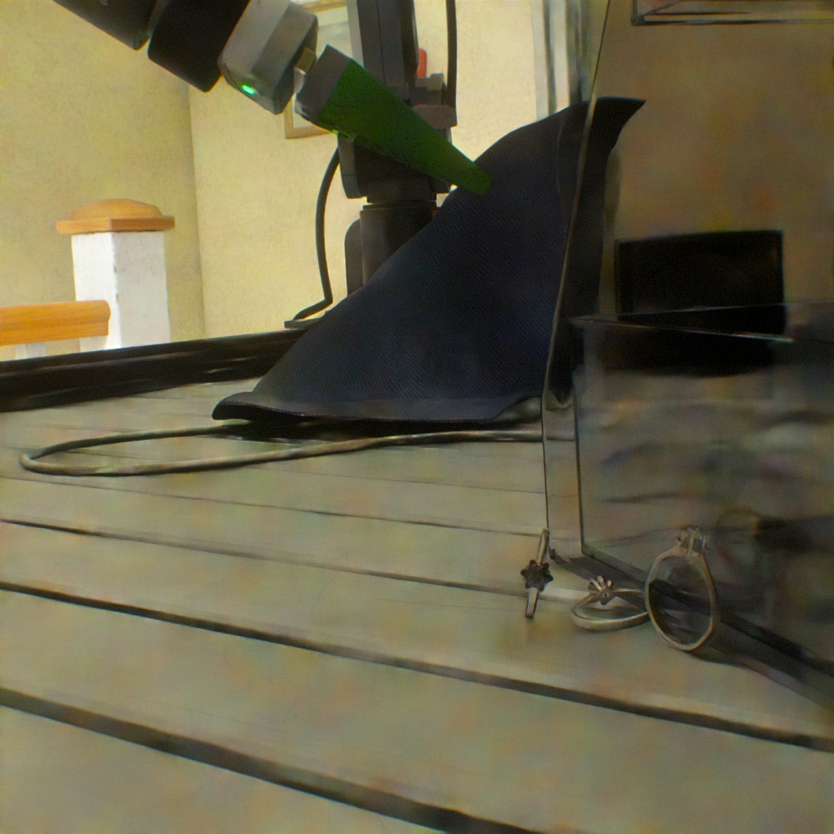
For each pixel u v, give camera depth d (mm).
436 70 2897
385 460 538
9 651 298
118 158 3209
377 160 1093
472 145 2865
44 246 3064
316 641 299
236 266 3339
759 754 217
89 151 3146
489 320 666
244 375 926
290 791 212
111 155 3194
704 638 267
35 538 421
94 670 281
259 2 595
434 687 259
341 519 425
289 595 334
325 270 1182
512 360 667
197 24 605
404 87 1115
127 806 210
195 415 735
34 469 551
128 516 449
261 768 232
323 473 525
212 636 301
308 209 3170
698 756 218
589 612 305
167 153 3319
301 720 244
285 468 538
